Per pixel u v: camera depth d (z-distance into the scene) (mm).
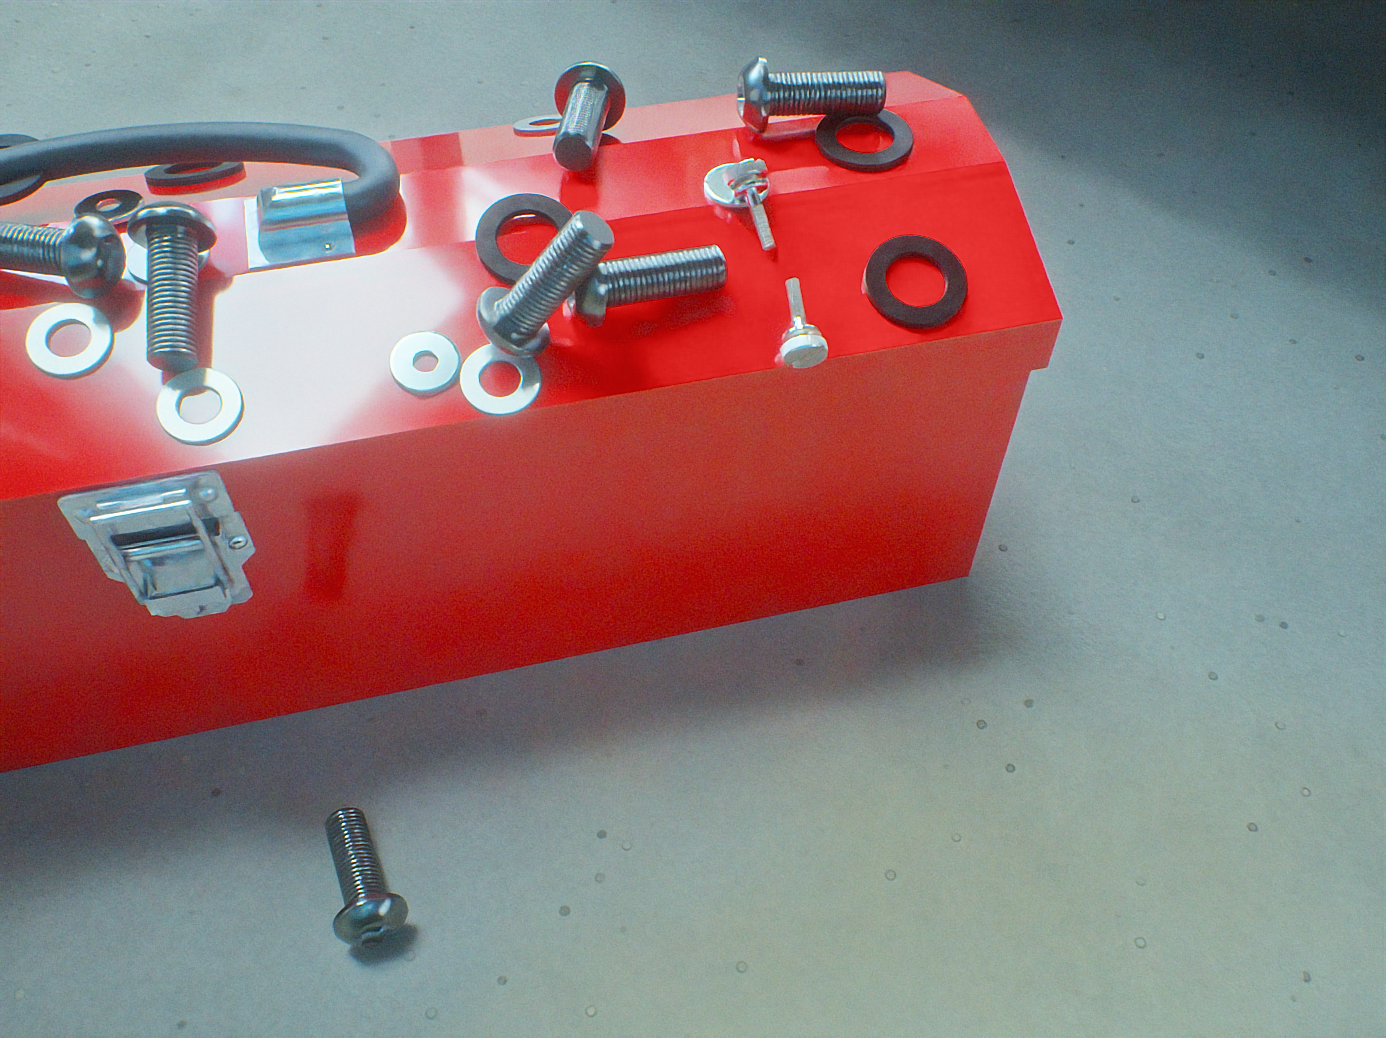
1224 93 635
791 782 411
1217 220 578
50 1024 362
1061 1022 368
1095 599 455
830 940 381
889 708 427
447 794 406
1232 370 523
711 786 409
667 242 354
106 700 390
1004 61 648
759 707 427
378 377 333
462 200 359
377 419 329
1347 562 466
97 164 356
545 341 335
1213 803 409
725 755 416
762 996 371
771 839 399
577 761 414
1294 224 577
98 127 603
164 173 381
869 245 360
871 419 376
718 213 359
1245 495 484
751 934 381
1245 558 467
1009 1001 371
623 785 409
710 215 358
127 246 345
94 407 323
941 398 376
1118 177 595
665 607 426
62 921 380
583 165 360
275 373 330
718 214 359
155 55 638
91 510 321
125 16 657
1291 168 601
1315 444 500
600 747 417
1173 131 616
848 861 395
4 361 325
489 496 360
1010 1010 370
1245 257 564
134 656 377
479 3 670
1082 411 508
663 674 433
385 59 639
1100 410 508
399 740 417
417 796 406
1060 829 403
